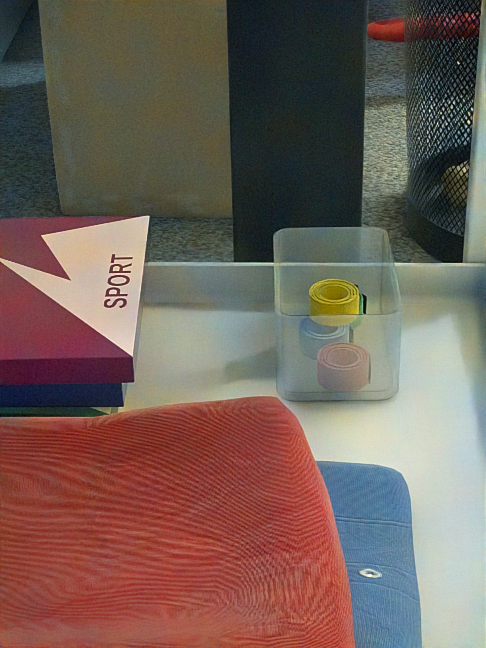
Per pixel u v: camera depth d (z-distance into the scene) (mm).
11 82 1290
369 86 1264
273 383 676
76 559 509
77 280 655
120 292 644
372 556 542
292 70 787
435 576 555
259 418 555
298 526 514
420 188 971
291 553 504
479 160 701
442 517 587
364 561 537
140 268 664
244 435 551
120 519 528
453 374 680
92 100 997
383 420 648
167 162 1020
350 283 699
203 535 518
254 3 767
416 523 584
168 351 703
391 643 492
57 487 544
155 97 992
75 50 978
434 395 664
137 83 988
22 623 479
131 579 498
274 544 509
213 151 1012
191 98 991
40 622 479
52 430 565
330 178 822
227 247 1005
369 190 1080
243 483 534
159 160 1019
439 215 1033
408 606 517
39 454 559
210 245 1008
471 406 656
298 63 784
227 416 559
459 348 700
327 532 515
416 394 665
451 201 1034
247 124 806
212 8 954
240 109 801
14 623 480
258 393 669
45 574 502
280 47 780
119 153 1019
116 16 962
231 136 811
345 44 777
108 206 1044
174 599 490
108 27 967
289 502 523
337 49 779
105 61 981
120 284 651
